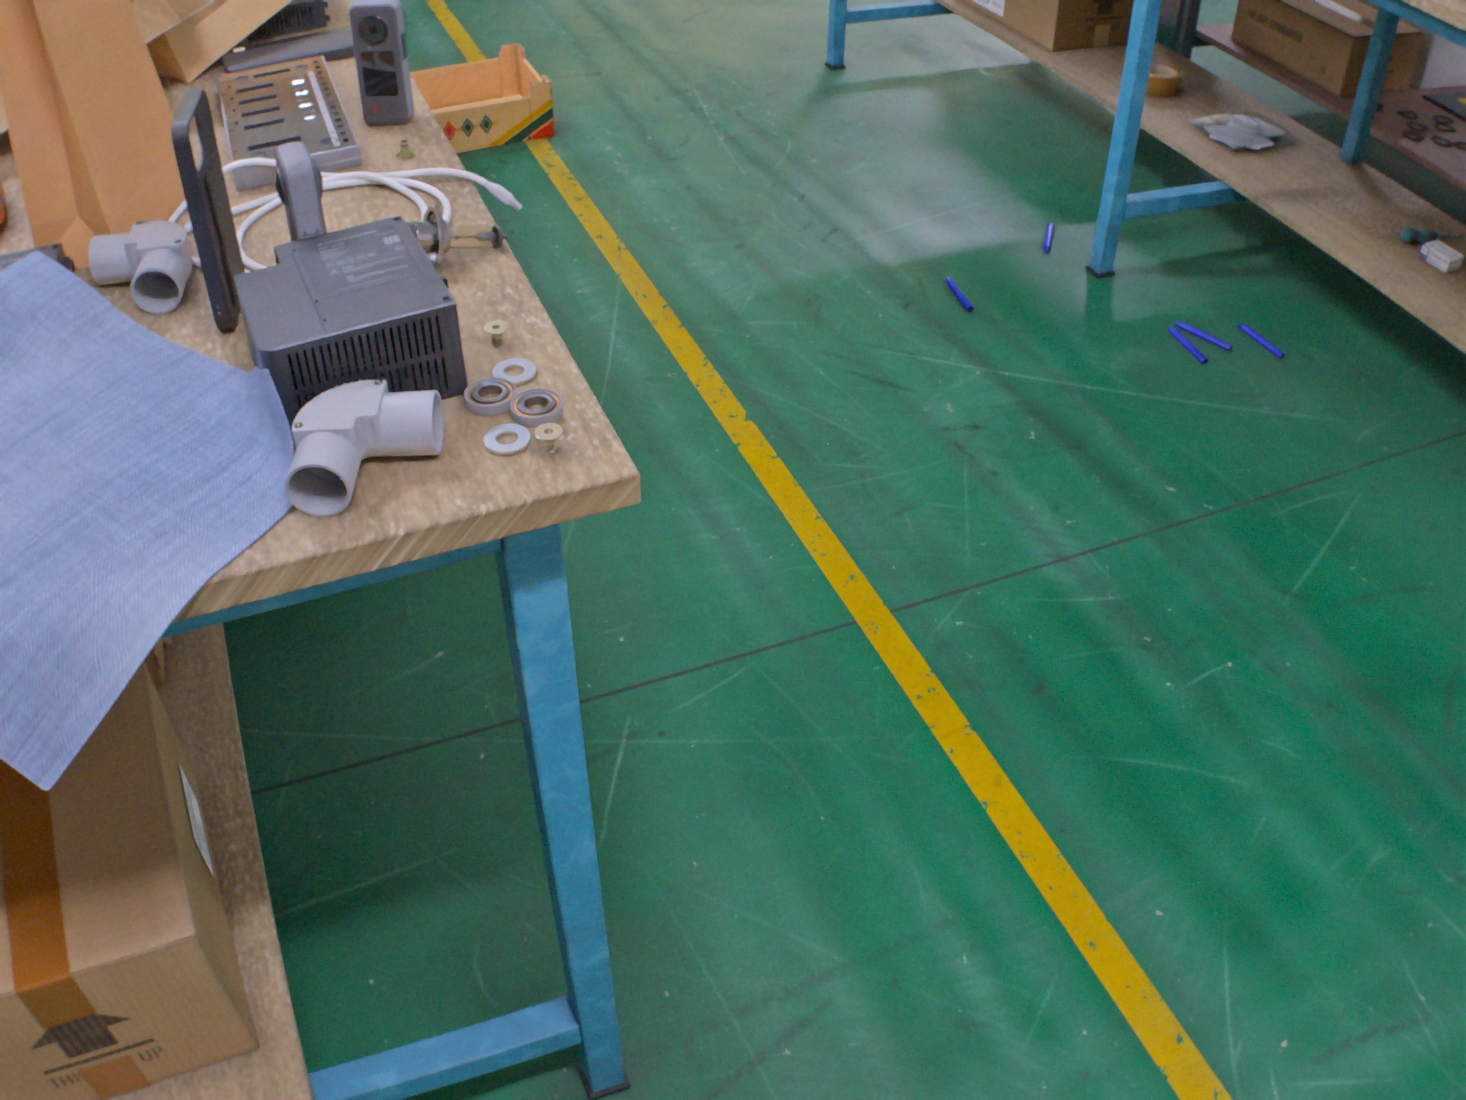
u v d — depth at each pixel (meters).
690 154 2.894
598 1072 1.203
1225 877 1.434
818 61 3.373
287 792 1.520
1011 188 2.789
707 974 1.346
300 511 0.684
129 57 0.888
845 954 1.366
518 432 0.734
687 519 1.917
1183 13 3.094
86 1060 0.986
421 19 3.669
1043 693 1.658
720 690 1.660
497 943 1.370
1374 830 1.478
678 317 2.348
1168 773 1.554
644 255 2.526
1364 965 1.334
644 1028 1.296
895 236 2.600
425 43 3.500
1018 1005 1.315
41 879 0.978
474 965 1.348
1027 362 2.250
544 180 2.789
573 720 0.862
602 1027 1.147
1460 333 2.047
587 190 2.750
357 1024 1.287
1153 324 2.361
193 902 1.002
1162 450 2.060
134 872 0.992
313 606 1.767
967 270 2.498
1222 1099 1.221
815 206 2.697
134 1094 1.037
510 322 0.830
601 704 1.640
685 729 1.610
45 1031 0.941
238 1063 1.068
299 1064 1.072
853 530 1.901
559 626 0.802
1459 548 1.882
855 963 1.357
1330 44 2.786
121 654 0.620
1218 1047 1.267
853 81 3.262
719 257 2.521
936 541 1.884
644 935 1.383
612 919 1.398
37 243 0.889
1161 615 1.768
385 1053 1.100
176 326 0.831
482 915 1.397
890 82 3.263
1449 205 2.845
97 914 0.959
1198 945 1.365
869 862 1.459
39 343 0.791
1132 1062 1.259
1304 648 1.718
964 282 2.461
